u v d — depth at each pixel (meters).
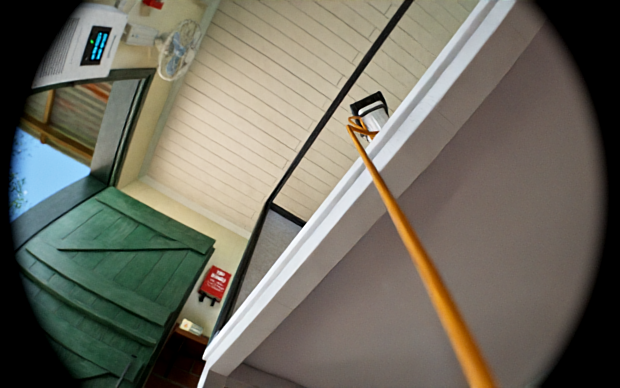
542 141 0.350
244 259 0.918
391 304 0.495
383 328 0.527
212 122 2.137
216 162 2.288
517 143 0.353
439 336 0.538
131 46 1.258
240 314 0.520
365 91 2.002
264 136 2.176
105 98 2.167
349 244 0.380
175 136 2.195
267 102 2.058
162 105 2.012
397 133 0.344
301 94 2.025
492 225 0.414
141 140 2.003
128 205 1.809
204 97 2.050
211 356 0.575
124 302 1.272
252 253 0.967
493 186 0.384
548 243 0.427
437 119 0.300
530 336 0.545
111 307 1.228
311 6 1.756
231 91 2.027
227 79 1.991
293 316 0.517
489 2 0.278
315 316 0.515
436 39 1.822
